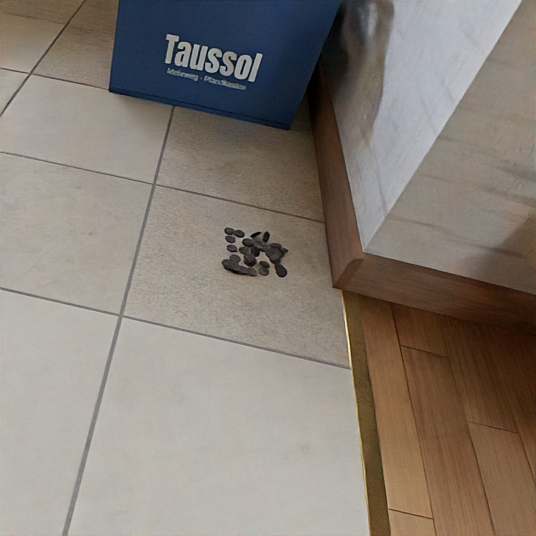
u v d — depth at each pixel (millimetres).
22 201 755
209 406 566
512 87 484
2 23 1164
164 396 568
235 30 867
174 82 959
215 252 731
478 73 482
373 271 676
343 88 905
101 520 475
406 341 664
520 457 568
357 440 559
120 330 621
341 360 630
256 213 801
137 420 545
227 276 702
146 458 519
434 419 589
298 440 551
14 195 762
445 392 617
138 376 581
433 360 648
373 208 669
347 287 706
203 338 627
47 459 507
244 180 857
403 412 590
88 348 598
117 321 630
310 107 1051
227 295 679
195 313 652
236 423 556
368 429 568
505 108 500
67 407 546
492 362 658
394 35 713
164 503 491
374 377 619
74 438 524
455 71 524
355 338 654
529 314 672
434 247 645
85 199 774
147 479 505
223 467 522
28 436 520
